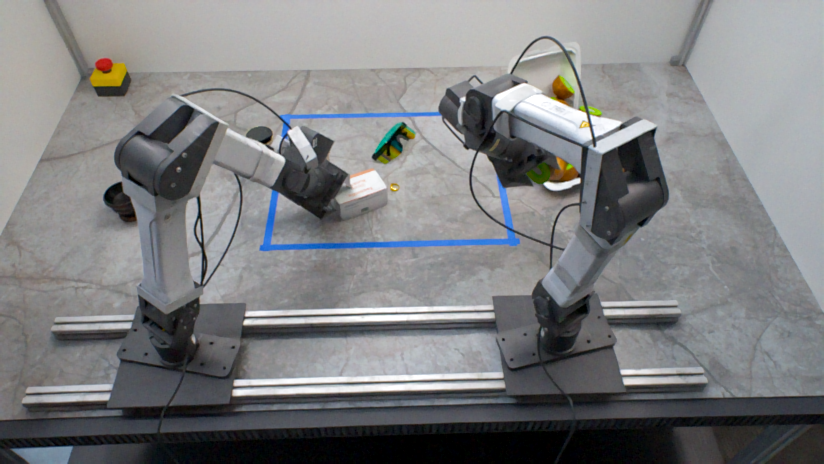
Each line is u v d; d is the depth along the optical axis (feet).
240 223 4.220
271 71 5.353
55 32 4.907
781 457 5.591
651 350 3.582
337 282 3.898
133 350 3.418
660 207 2.506
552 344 3.341
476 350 3.582
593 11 5.025
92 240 4.125
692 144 4.729
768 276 3.923
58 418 3.338
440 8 4.960
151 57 5.231
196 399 3.264
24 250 4.072
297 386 3.349
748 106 4.469
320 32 5.093
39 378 3.478
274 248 4.077
